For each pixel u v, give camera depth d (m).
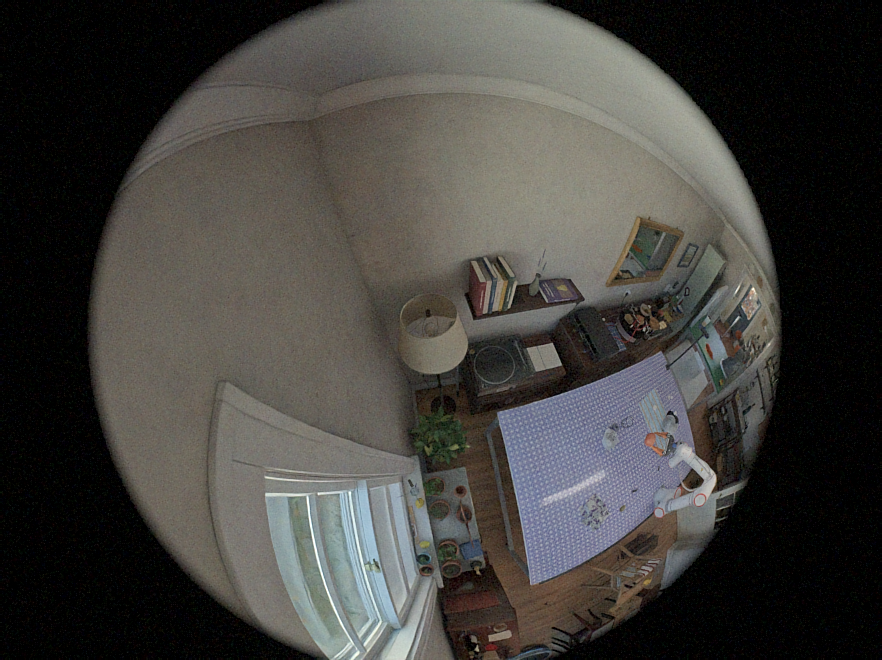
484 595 0.556
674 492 0.465
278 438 0.253
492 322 1.555
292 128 0.320
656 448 0.625
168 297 0.103
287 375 0.346
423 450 1.174
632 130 0.367
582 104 0.357
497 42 0.102
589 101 0.309
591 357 1.384
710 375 1.002
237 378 0.216
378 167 0.634
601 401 1.209
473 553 0.902
